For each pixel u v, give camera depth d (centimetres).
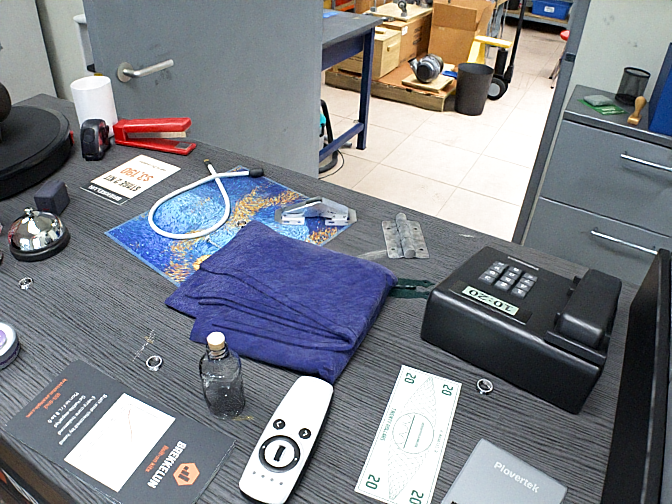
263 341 55.4
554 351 48.6
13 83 275.6
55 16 279.5
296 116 211.4
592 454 46.9
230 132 178.4
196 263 68.2
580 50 156.9
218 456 45.4
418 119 361.1
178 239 72.4
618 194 145.4
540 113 382.8
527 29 611.8
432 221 78.5
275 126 200.9
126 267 67.2
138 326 58.7
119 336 57.3
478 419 50.1
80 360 53.6
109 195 81.3
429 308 55.5
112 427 47.2
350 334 53.9
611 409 51.1
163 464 44.4
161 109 147.3
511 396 52.5
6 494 103.7
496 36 524.1
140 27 130.3
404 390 52.8
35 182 82.6
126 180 85.3
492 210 267.3
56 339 56.4
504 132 349.8
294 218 77.2
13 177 78.7
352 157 309.7
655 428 38.0
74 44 283.3
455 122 359.8
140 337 57.4
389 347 57.6
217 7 151.4
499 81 389.0
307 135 224.4
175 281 65.1
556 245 164.4
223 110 171.1
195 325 57.1
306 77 207.5
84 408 48.6
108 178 85.6
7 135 87.8
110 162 90.5
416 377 54.2
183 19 141.9
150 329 58.4
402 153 316.6
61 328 57.8
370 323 59.3
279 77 191.7
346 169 297.3
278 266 63.6
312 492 43.6
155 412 48.8
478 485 39.7
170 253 69.7
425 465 45.9
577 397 49.1
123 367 53.8
